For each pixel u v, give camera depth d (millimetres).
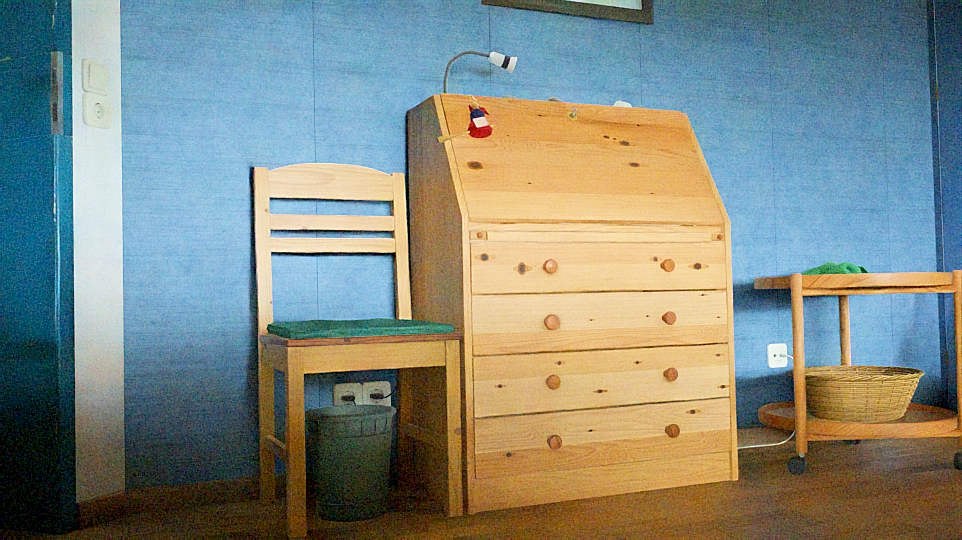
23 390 2038
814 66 3120
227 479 2276
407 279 2404
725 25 2970
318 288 2391
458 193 2147
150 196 2231
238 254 2311
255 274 2327
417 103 2524
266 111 2353
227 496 2264
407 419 2385
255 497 2291
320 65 2416
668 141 2514
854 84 3192
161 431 2221
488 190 2188
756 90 3013
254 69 2345
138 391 2203
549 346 2194
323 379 2388
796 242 3058
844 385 2510
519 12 2664
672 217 2363
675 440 2331
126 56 2220
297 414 1926
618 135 2455
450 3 2575
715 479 2392
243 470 2296
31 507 2022
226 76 2315
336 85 2432
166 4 2263
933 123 3330
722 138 2948
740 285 2956
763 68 3028
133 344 2202
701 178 2482
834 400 2543
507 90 2638
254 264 2326
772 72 3043
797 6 3099
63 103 2032
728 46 2972
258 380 2245
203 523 2065
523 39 2666
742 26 2999
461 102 2311
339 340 1959
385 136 2482
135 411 2198
